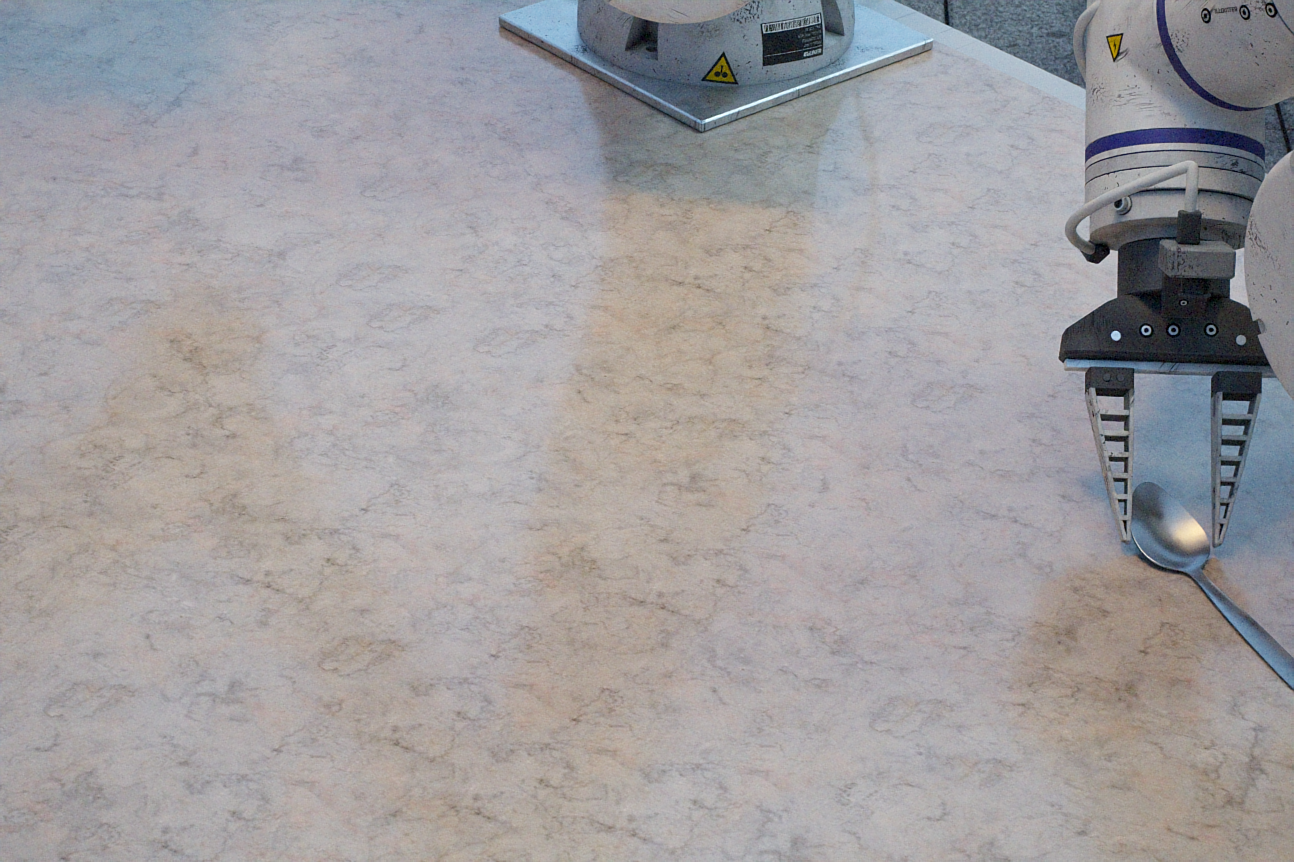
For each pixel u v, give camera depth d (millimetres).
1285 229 1680
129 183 2187
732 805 1633
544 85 2330
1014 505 1875
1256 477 1906
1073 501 1880
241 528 1835
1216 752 1680
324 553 1816
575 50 2360
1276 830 1626
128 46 2368
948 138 2273
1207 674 1738
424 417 1941
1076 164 2244
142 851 1591
